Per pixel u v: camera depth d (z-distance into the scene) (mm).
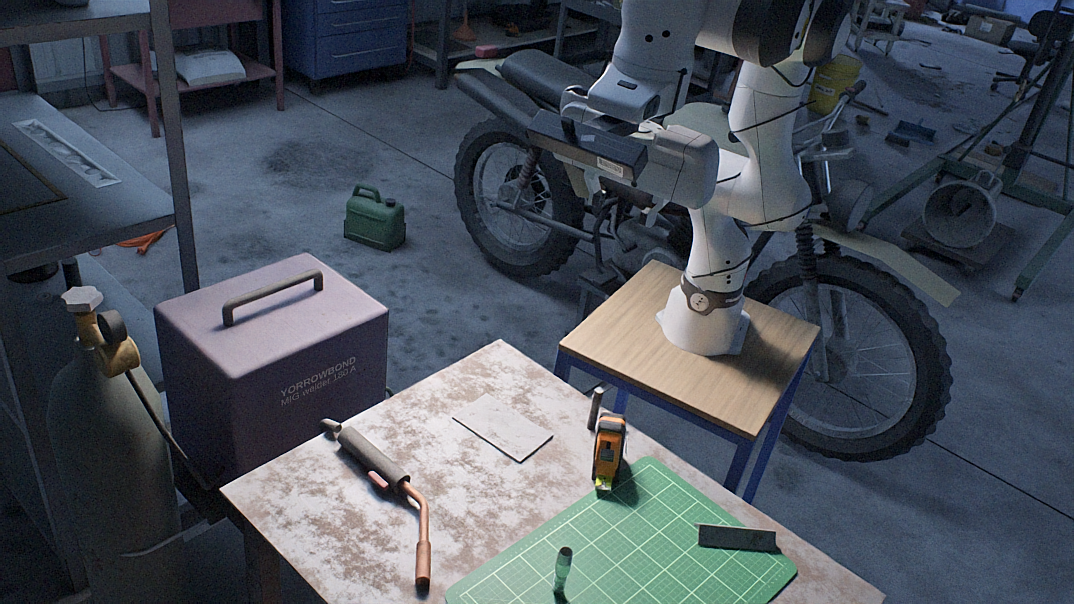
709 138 912
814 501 2545
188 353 1485
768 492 2552
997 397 3145
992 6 9506
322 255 3363
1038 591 2354
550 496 1276
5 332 1535
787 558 1229
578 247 3702
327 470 1260
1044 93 4226
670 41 838
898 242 4186
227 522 2048
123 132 4077
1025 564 2436
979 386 3192
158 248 3247
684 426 2763
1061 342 3559
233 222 3489
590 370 1574
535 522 1228
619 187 2628
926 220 4004
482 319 3131
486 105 2898
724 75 6251
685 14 822
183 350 1497
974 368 3295
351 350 1597
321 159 4112
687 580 1171
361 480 1253
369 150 4275
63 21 1371
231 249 3311
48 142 1883
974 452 2847
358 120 4589
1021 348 3472
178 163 1646
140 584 1533
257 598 1325
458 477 1284
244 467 1520
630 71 861
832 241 2350
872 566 2354
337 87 4974
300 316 1563
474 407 1419
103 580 1514
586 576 1154
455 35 5486
